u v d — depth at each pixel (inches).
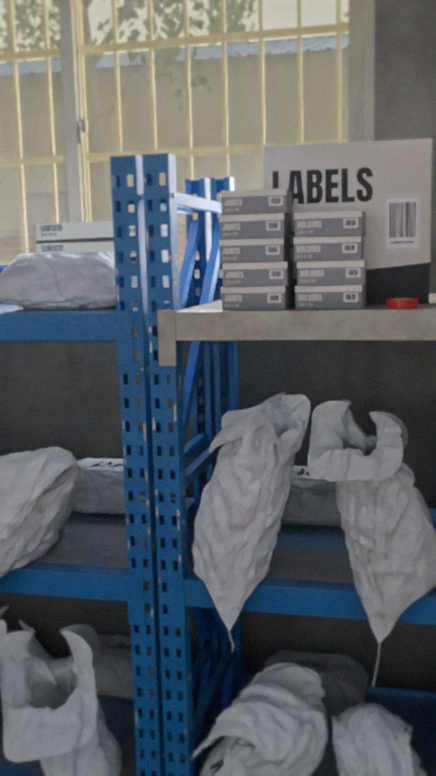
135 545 70.59
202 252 87.22
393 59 85.15
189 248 84.48
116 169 65.56
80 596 72.64
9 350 100.61
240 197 64.62
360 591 64.93
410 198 66.58
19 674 75.59
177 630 101.61
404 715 86.84
